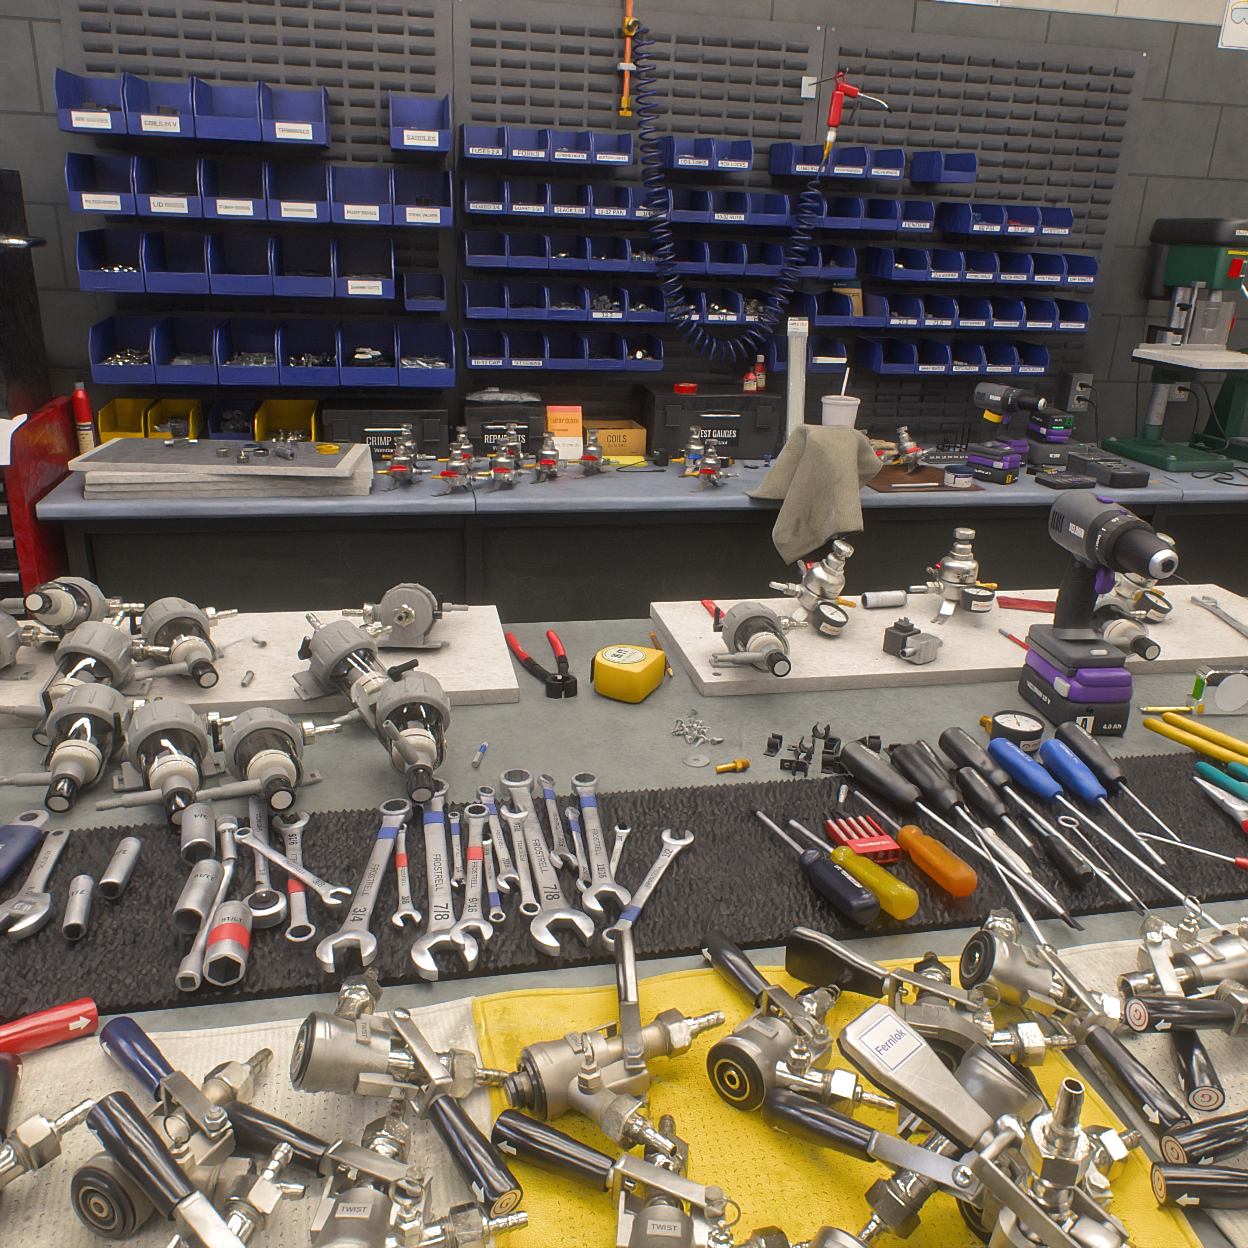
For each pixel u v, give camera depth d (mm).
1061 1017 747
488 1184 590
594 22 2770
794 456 2590
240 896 860
